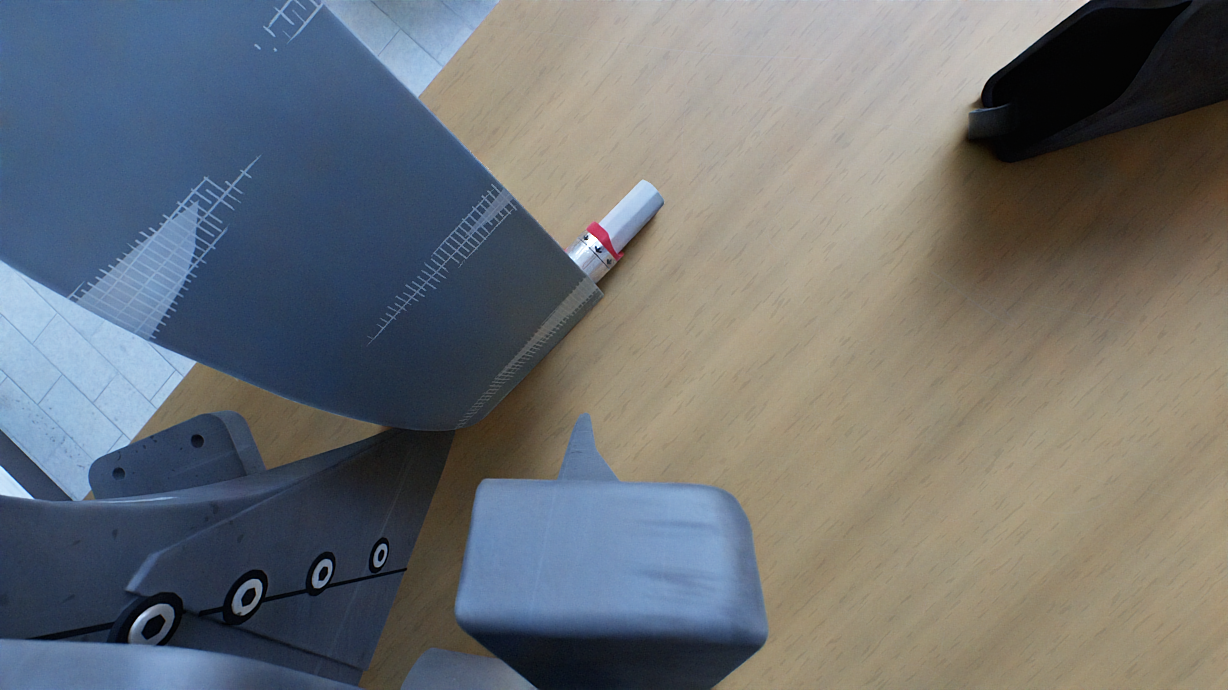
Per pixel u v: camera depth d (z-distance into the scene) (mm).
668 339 188
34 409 1036
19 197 50
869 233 182
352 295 67
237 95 52
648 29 184
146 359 1015
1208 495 178
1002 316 180
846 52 180
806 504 187
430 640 199
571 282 94
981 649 185
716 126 184
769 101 182
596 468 93
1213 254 174
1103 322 178
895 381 183
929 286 181
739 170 184
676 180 185
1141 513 179
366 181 61
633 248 187
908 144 179
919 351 182
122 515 56
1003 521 183
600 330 190
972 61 177
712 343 187
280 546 80
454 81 189
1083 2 174
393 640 200
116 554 56
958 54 177
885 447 184
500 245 75
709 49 183
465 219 69
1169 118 173
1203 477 177
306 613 88
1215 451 177
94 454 1031
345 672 103
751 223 184
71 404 1030
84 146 50
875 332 183
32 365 1032
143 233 55
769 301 185
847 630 188
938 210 180
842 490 186
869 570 187
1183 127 173
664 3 183
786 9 180
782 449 187
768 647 190
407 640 200
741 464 188
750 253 185
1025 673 184
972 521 183
